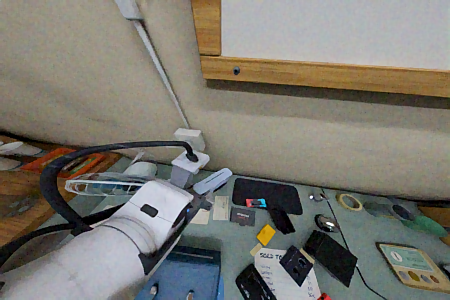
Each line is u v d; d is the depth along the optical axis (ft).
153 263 0.246
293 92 0.397
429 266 1.138
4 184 1.323
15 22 0.327
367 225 1.396
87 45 0.356
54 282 0.173
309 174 1.287
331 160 0.859
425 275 1.094
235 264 1.109
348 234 1.321
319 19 0.225
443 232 1.251
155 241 0.296
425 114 0.398
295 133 0.614
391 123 0.456
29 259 2.521
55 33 0.338
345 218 1.444
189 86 0.439
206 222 1.355
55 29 0.328
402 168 0.804
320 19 0.225
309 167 1.074
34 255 2.569
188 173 0.370
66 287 0.174
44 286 0.166
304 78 0.315
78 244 0.235
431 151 0.581
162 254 0.281
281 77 0.322
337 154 0.759
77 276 0.188
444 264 1.164
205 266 0.920
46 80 0.527
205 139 0.853
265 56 0.295
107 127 0.923
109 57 0.380
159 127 0.787
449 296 1.012
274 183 1.757
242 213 1.402
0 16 0.319
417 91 0.302
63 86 0.548
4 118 1.098
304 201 1.583
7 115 1.013
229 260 1.127
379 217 1.467
